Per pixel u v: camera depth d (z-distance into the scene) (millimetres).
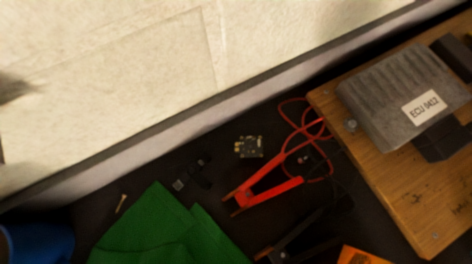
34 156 211
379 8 315
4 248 269
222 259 290
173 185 322
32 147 199
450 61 374
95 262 289
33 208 270
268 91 337
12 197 246
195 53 205
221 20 185
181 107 279
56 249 267
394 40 425
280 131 359
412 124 310
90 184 297
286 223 312
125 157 281
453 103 322
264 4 193
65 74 153
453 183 313
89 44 145
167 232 299
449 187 311
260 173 312
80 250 298
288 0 204
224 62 241
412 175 317
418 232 291
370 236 305
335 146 351
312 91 364
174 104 264
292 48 290
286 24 236
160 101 243
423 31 434
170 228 302
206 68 235
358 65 404
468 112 352
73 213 315
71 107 182
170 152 347
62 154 232
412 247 300
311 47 315
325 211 317
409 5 351
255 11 195
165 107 259
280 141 353
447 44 373
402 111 317
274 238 305
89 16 128
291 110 372
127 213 313
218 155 345
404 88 330
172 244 289
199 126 318
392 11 346
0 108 148
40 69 141
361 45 368
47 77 148
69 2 116
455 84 333
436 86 332
